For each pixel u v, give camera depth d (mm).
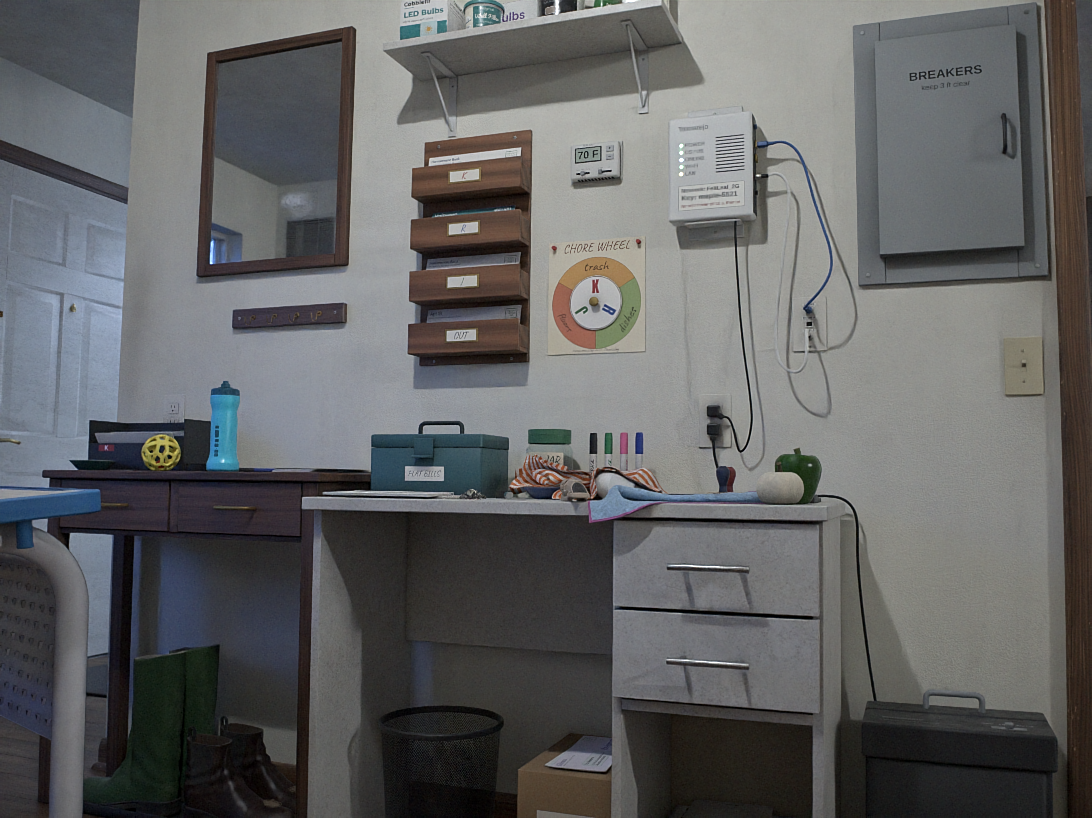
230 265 2564
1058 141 1901
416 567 2260
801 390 2054
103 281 4321
